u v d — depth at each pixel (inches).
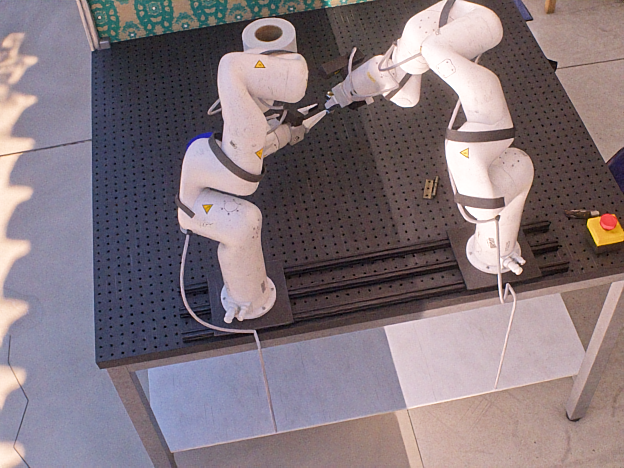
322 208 84.00
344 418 95.70
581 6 156.36
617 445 100.99
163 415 97.25
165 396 98.83
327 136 90.39
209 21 103.53
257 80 64.33
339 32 101.64
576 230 80.32
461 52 64.70
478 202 66.82
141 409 82.50
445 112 91.69
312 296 77.35
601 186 83.66
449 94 93.49
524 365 98.54
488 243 74.45
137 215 84.89
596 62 146.09
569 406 102.19
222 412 97.09
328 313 75.67
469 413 105.18
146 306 77.73
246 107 63.30
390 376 98.78
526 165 68.59
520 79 94.44
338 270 79.05
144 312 77.31
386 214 83.01
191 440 95.04
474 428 103.84
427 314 78.35
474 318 103.14
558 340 100.37
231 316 73.72
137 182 87.80
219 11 102.67
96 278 80.13
